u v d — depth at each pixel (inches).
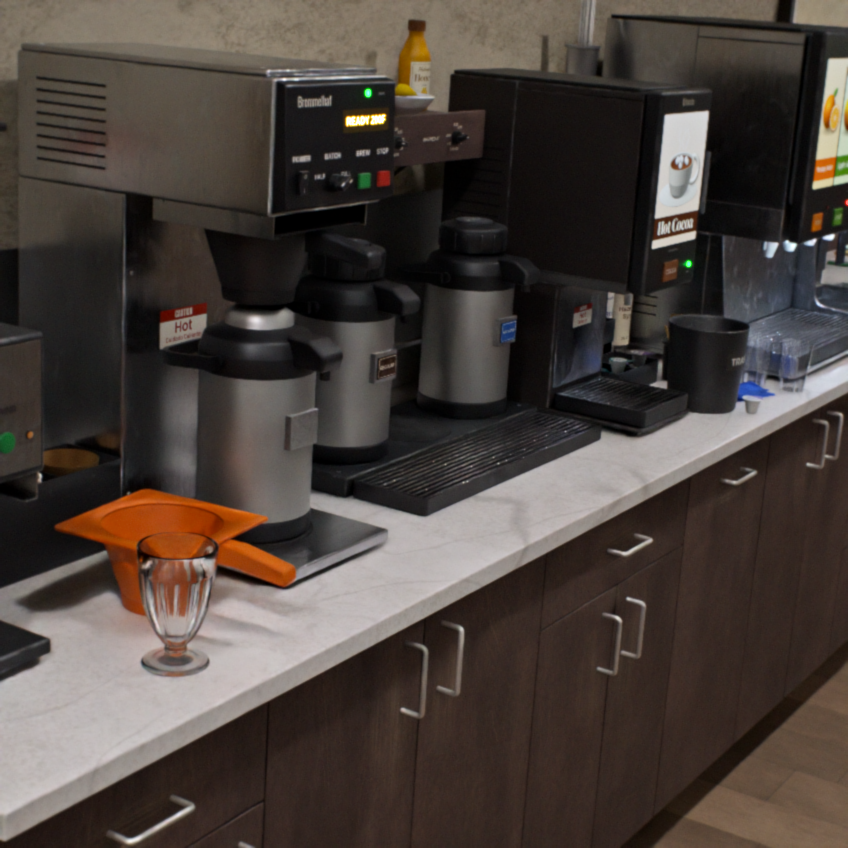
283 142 79.86
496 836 102.27
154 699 72.45
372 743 86.91
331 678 82.15
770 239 136.81
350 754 85.20
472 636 94.18
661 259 117.52
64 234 89.11
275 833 80.60
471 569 90.74
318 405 102.82
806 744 148.32
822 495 145.77
